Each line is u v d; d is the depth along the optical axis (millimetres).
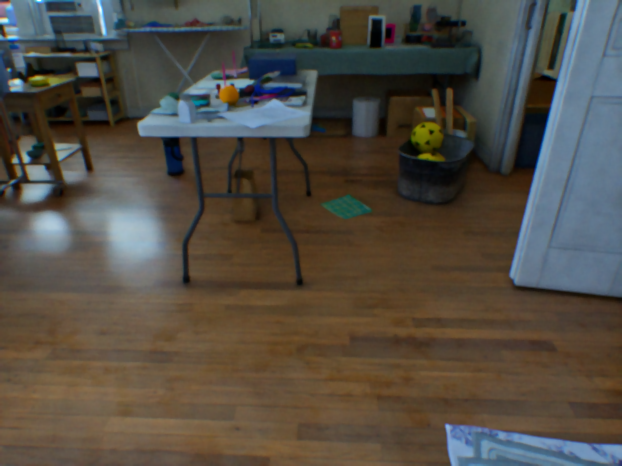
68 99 3020
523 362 1559
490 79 3266
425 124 2871
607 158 1624
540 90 3356
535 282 1912
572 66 1515
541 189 1726
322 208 2685
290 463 1234
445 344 1642
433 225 2475
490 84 3265
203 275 2061
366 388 1464
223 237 2380
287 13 4132
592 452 922
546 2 2597
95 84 4199
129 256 2218
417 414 1372
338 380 1496
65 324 1766
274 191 1832
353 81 4386
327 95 4462
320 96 4470
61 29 4263
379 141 3868
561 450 927
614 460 905
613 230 1738
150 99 4573
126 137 4061
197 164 1795
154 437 1311
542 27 2702
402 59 3532
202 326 1746
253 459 1246
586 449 928
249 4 3504
